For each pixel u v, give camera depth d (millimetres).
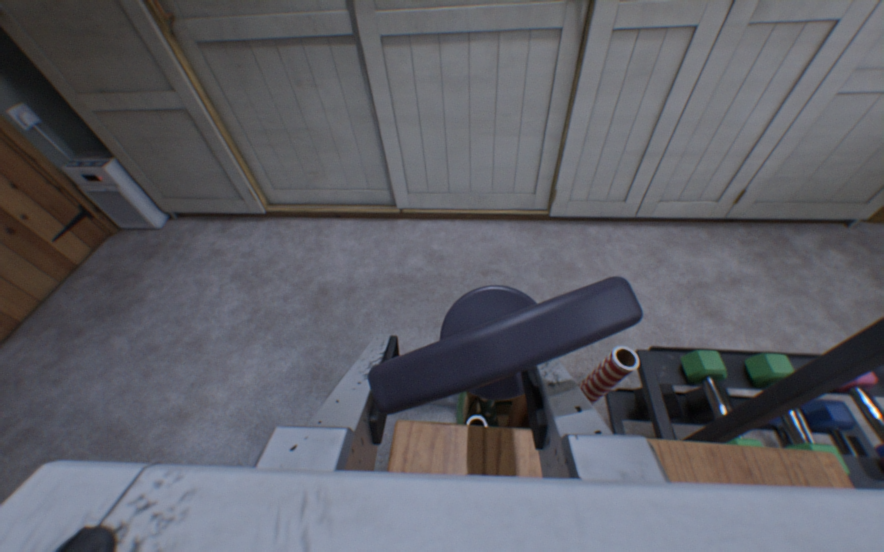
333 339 1447
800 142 1353
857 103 1232
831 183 1472
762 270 1531
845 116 1268
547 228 1785
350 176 1733
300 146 1628
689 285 1505
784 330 1344
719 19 1081
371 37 1228
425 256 1714
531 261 1650
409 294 1571
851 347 351
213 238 1902
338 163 1681
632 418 966
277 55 1334
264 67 1372
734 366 789
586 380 662
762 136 1342
